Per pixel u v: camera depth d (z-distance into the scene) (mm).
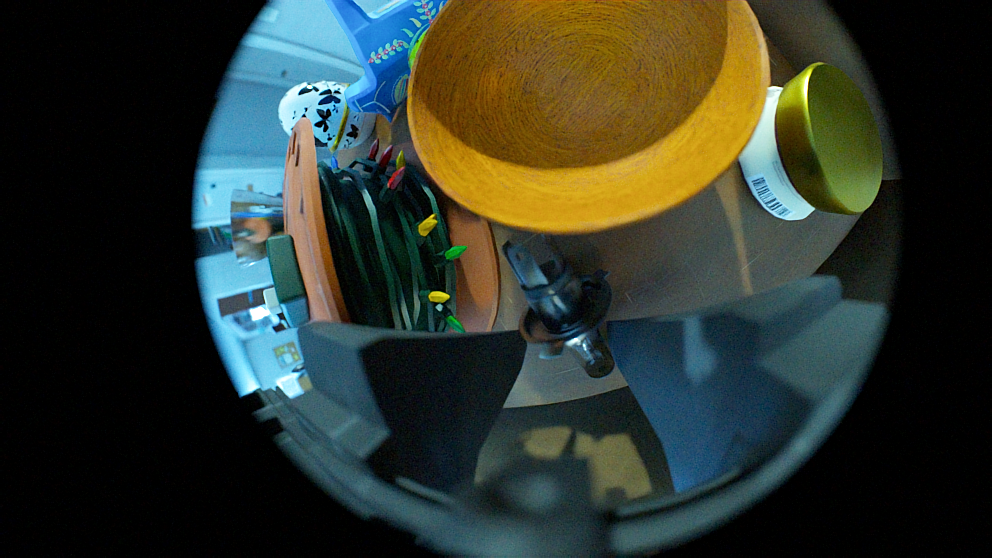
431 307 92
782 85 54
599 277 92
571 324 73
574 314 73
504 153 83
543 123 91
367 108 107
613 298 97
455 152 72
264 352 1241
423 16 81
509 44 80
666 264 88
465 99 81
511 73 87
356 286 57
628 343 59
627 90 78
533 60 86
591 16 69
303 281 55
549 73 89
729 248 76
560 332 74
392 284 69
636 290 93
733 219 75
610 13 65
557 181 75
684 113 59
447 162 66
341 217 60
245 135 457
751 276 73
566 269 75
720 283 79
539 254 108
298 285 51
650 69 69
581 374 107
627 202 51
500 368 59
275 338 1659
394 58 92
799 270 61
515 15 71
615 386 101
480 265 115
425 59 62
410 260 93
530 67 88
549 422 160
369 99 102
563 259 79
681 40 53
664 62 63
